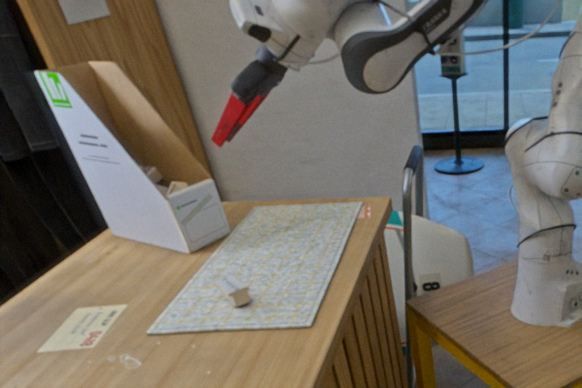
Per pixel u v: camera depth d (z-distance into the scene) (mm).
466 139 4684
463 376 2207
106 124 1114
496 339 1129
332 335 830
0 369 798
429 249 1711
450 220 3492
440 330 1172
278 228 1160
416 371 1392
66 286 1001
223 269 1015
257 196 2265
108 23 1624
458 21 849
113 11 1646
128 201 1082
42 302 956
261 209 1254
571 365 1047
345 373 972
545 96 6233
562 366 1046
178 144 1073
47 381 769
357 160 2159
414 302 1264
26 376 781
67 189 1778
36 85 1491
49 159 1706
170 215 1043
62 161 1755
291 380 745
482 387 2146
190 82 2003
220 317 877
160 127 1069
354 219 1179
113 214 1135
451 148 4735
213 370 772
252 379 751
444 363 2282
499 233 3297
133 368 785
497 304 1240
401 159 2150
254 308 896
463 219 3495
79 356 816
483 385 2155
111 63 1032
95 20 1571
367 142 2114
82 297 964
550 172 919
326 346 806
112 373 777
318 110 2048
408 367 1767
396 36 823
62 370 789
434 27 836
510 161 1050
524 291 1147
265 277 982
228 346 818
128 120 1102
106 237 1176
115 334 860
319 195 2253
